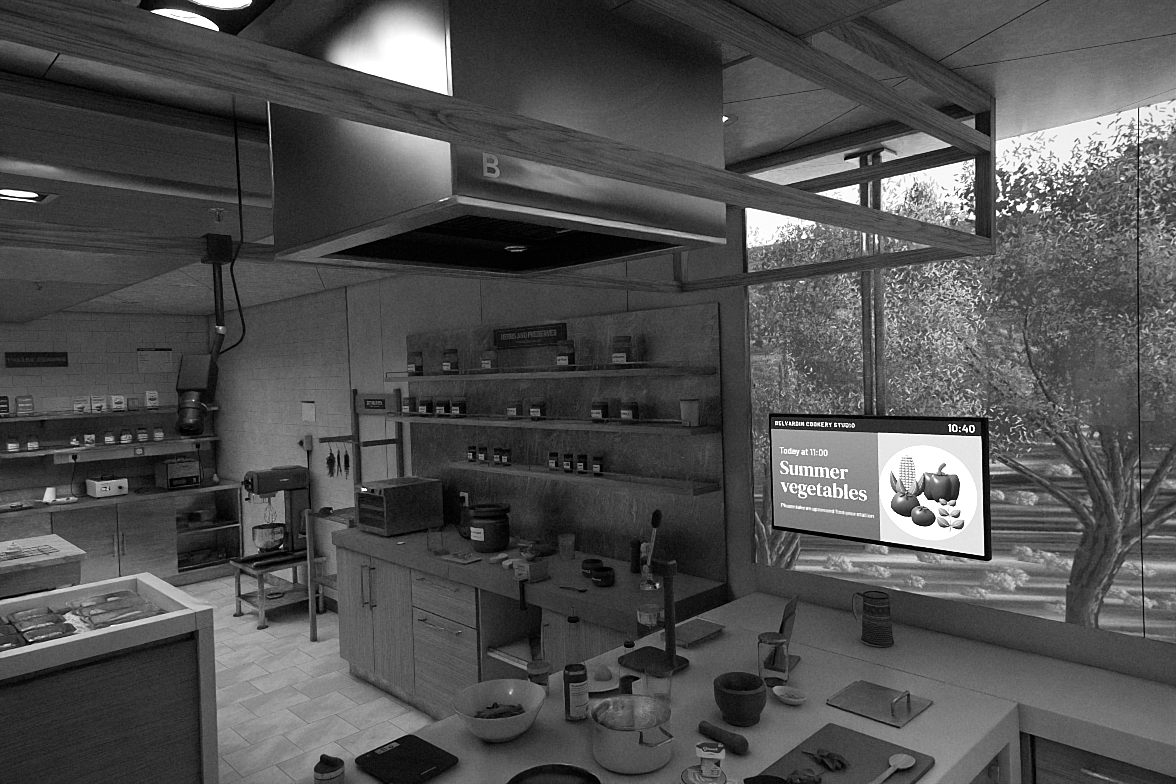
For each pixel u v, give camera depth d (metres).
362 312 5.642
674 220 1.383
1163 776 1.949
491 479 4.587
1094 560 2.375
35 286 4.490
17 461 6.875
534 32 1.153
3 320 6.651
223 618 6.159
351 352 5.792
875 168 2.298
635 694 2.008
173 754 3.239
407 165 1.142
